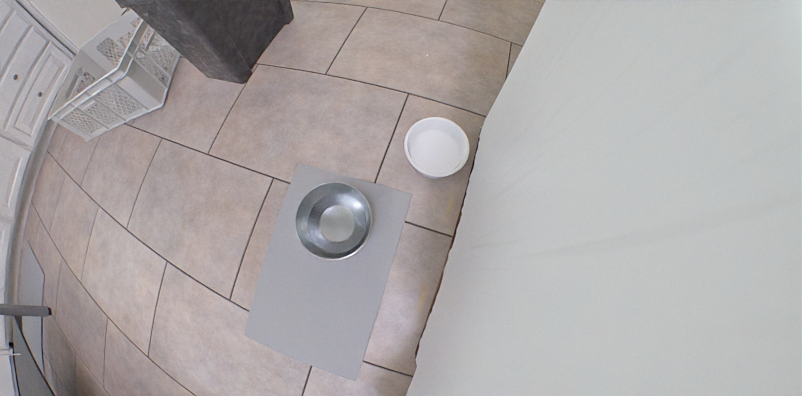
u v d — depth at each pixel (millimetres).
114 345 522
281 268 598
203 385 517
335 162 664
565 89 194
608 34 128
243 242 616
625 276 85
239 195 646
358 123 690
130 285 579
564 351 105
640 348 62
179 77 764
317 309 575
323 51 758
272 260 603
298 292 585
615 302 85
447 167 648
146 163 679
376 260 602
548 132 216
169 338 546
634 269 81
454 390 225
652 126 85
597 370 78
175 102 734
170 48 807
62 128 764
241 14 586
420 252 609
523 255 200
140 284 581
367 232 573
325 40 770
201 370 528
